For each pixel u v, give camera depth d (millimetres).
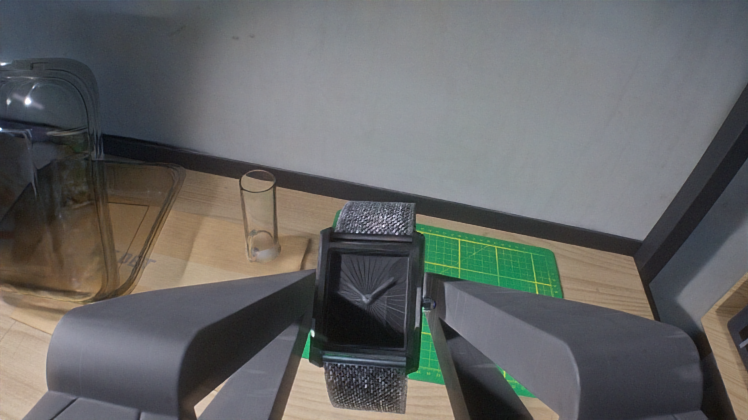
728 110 404
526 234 567
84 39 469
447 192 557
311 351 95
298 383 378
